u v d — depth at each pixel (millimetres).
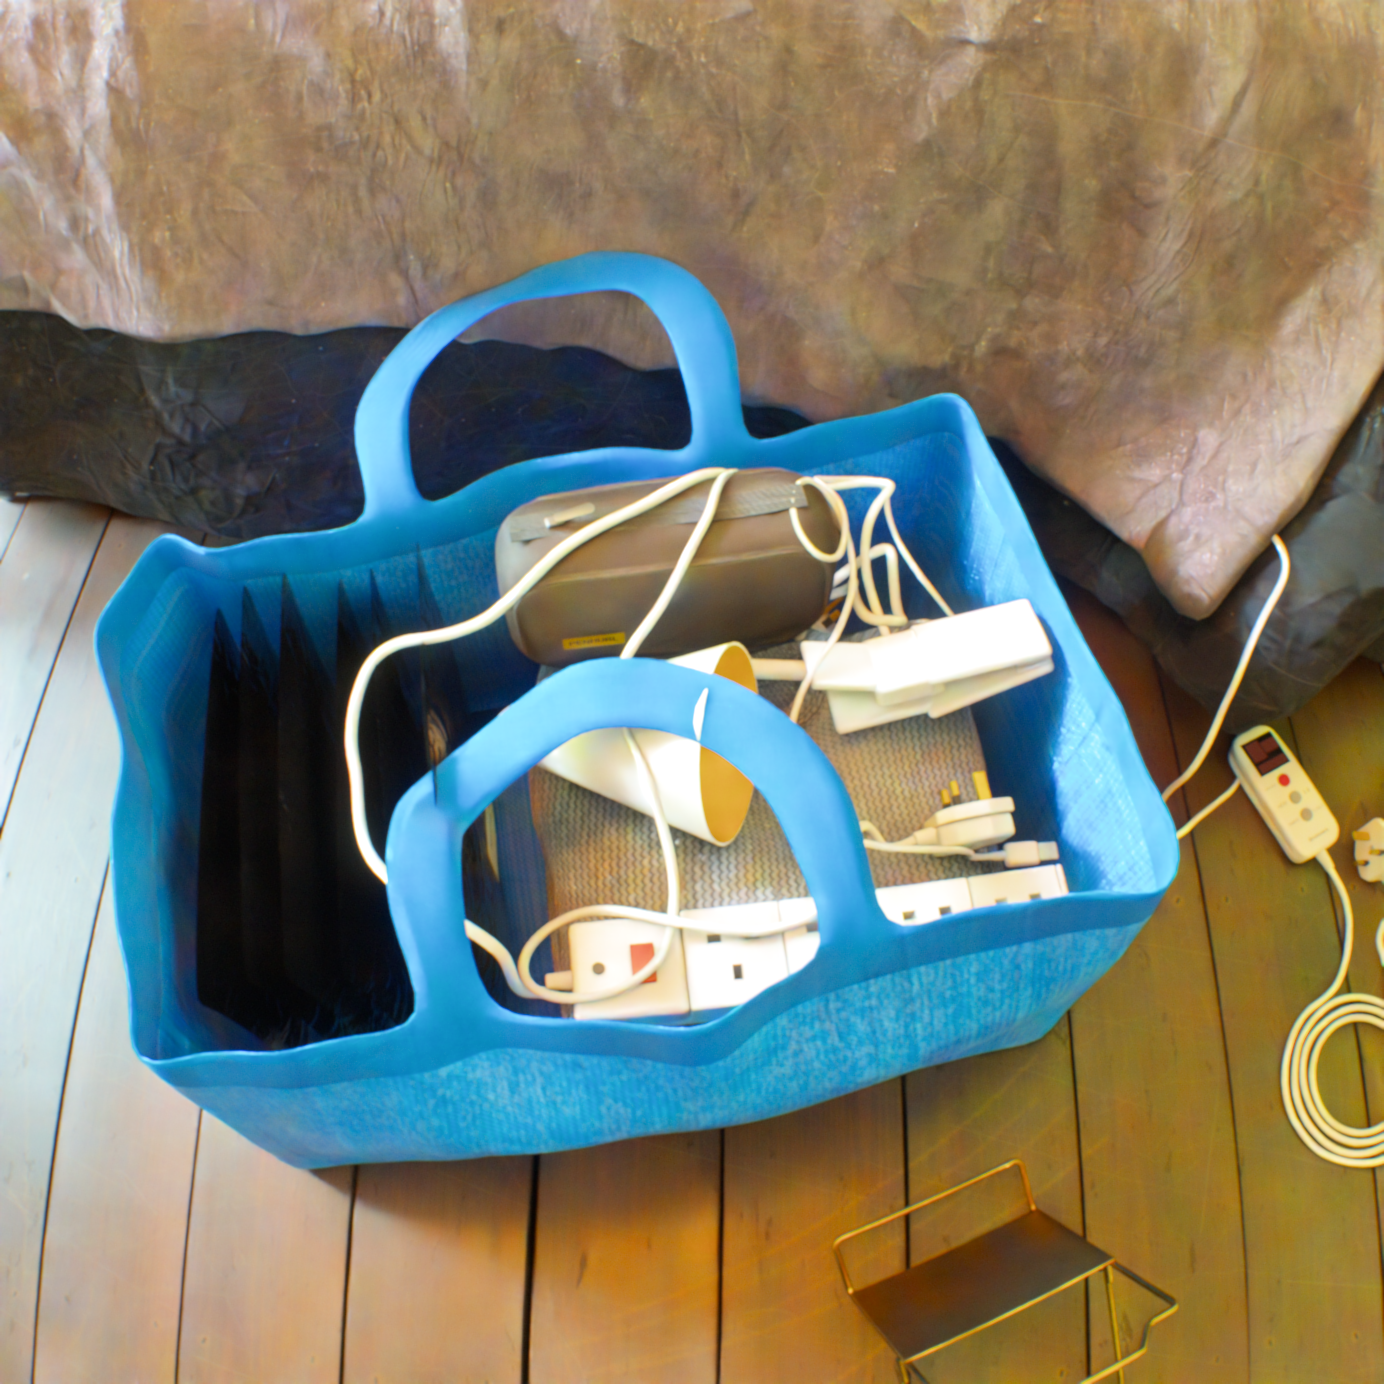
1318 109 639
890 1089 832
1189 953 885
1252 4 588
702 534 707
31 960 877
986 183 733
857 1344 721
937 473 874
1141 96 650
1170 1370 691
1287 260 741
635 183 749
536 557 697
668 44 650
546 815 762
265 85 662
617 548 703
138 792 651
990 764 901
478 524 789
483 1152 640
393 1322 727
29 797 968
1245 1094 813
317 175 725
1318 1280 718
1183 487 868
